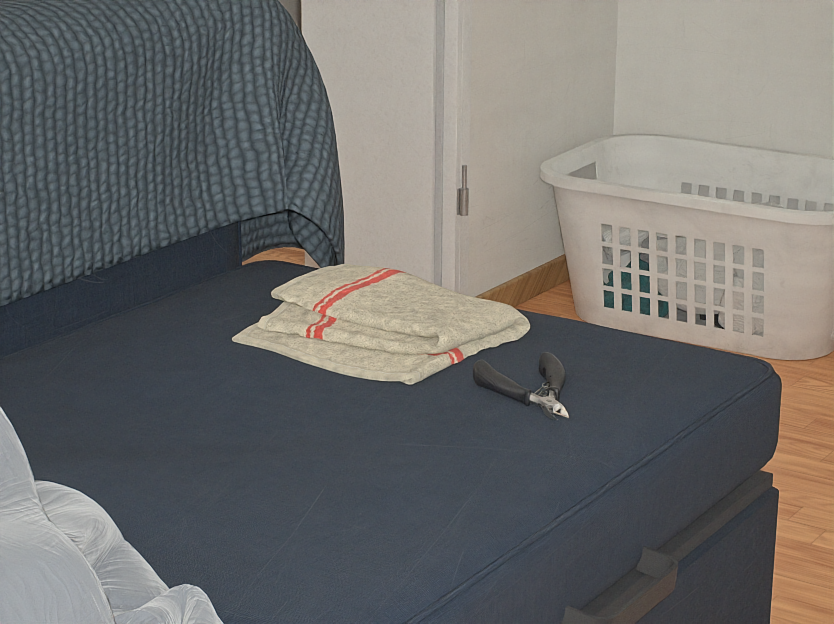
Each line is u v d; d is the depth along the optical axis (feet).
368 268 6.723
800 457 9.258
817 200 11.258
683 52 11.759
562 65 11.463
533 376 6.114
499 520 5.171
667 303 11.062
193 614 4.130
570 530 5.263
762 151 11.393
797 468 9.129
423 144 10.603
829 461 9.213
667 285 10.833
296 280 6.655
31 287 6.470
